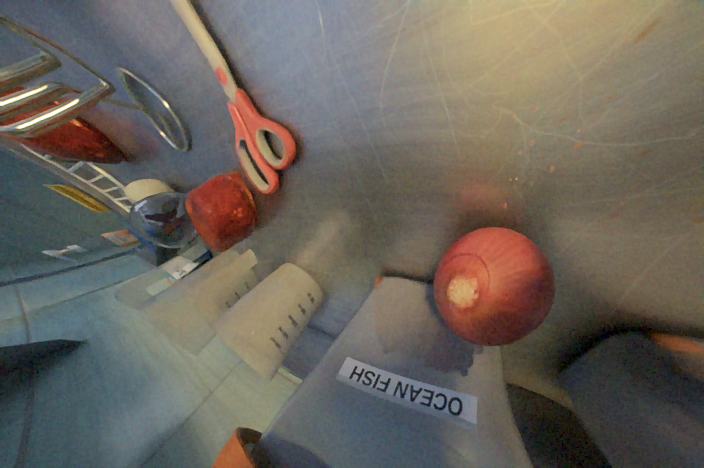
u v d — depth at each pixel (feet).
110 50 0.627
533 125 0.274
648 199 0.274
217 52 0.424
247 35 0.389
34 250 3.573
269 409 0.812
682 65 0.224
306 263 0.801
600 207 0.293
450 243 0.484
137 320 1.510
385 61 0.315
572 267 0.361
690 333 0.357
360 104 0.389
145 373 1.070
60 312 1.853
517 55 0.244
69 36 0.676
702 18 0.215
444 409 0.275
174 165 0.931
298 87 0.414
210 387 0.926
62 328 1.625
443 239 0.487
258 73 0.429
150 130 0.829
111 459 0.807
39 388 1.183
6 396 1.200
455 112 0.322
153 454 0.771
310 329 1.154
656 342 0.352
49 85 0.577
